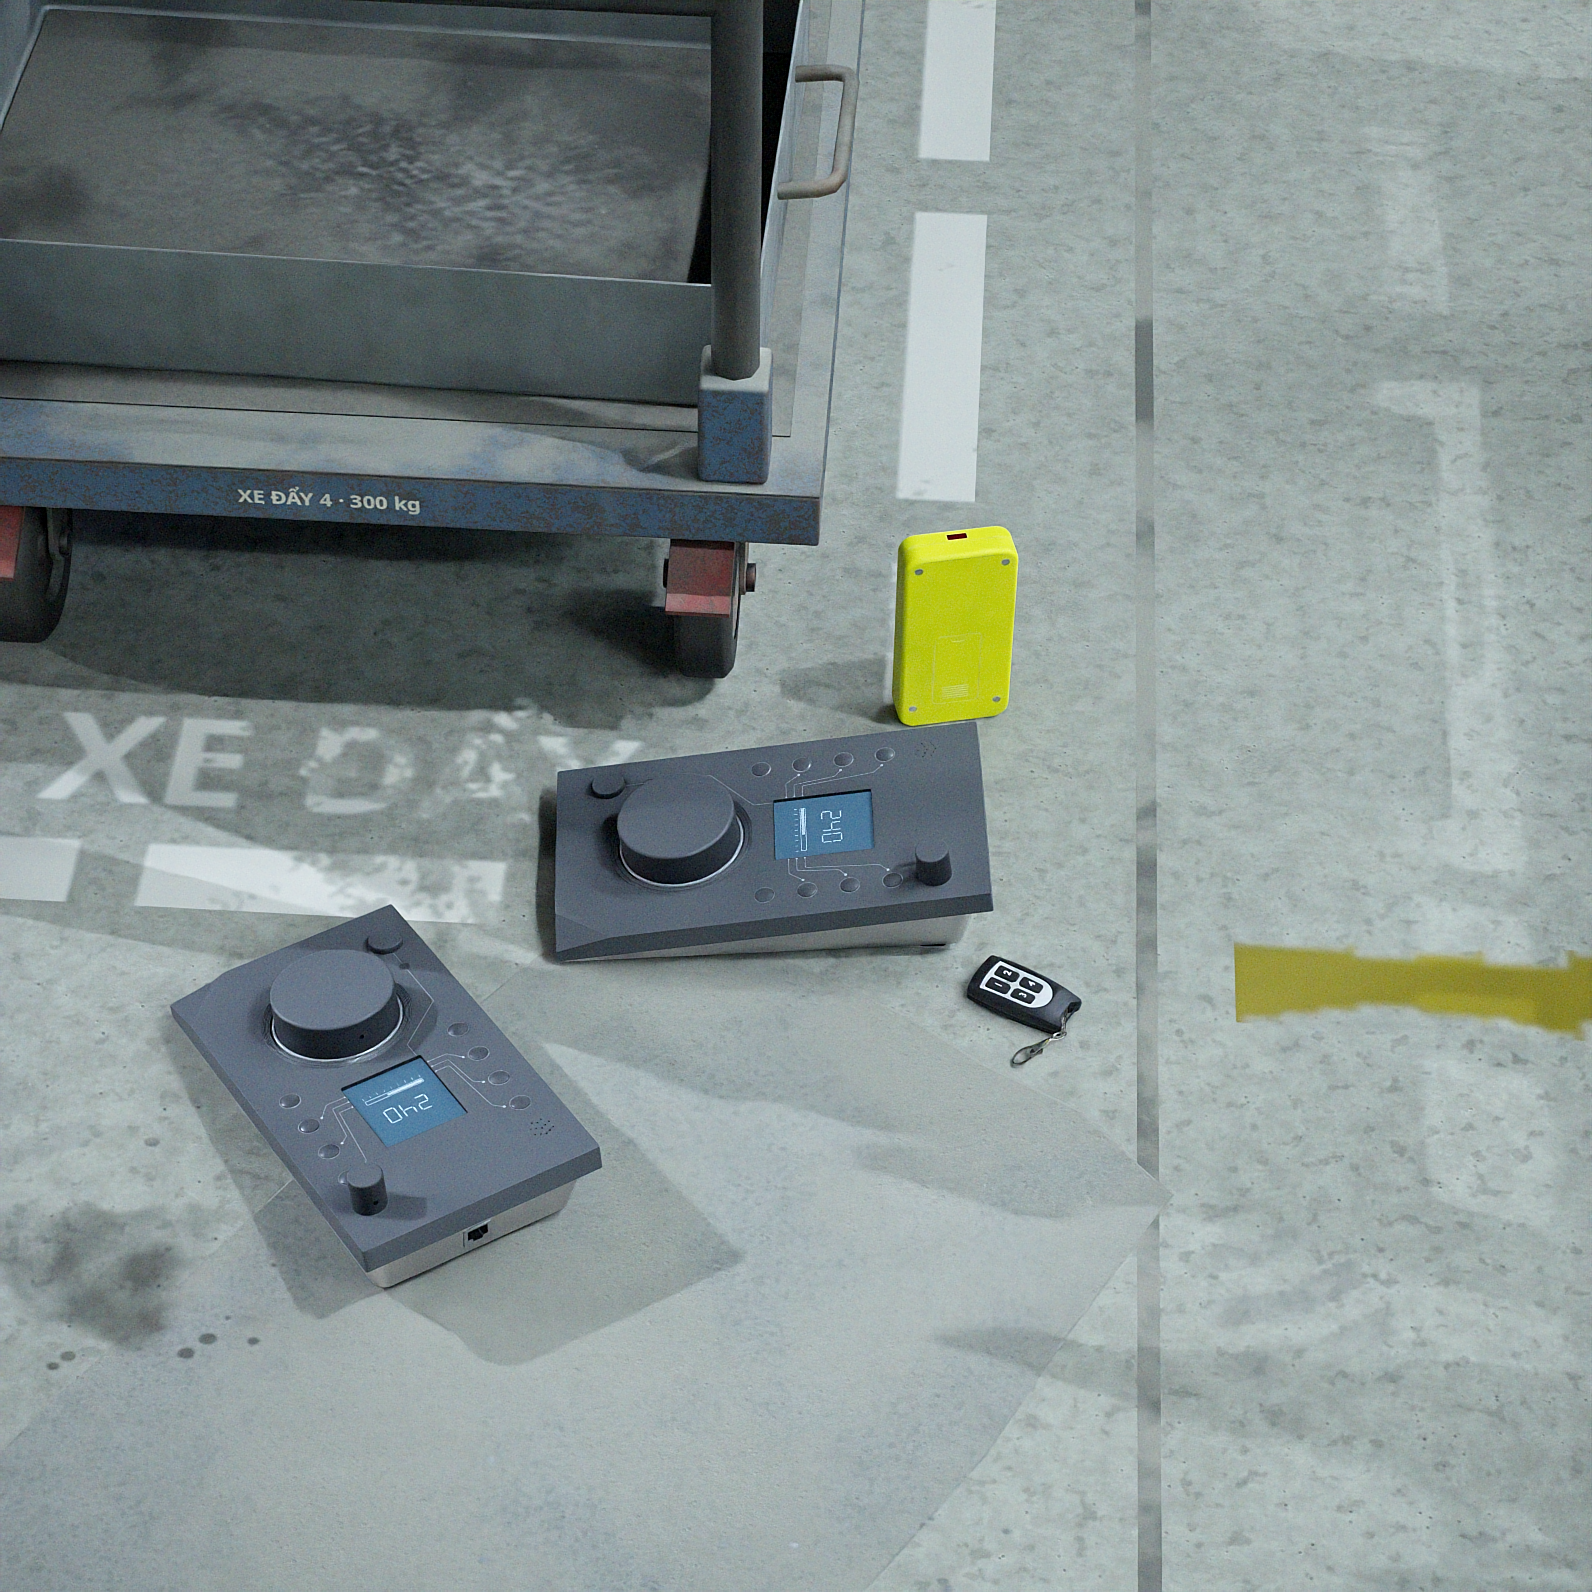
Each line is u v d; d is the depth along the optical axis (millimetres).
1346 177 2794
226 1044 2156
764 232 2377
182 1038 2200
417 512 2244
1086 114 2844
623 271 2347
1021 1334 2061
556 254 2358
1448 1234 2114
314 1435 2009
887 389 2617
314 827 2319
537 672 2416
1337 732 2389
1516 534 2522
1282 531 2521
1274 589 2481
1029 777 2358
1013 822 2330
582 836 2285
